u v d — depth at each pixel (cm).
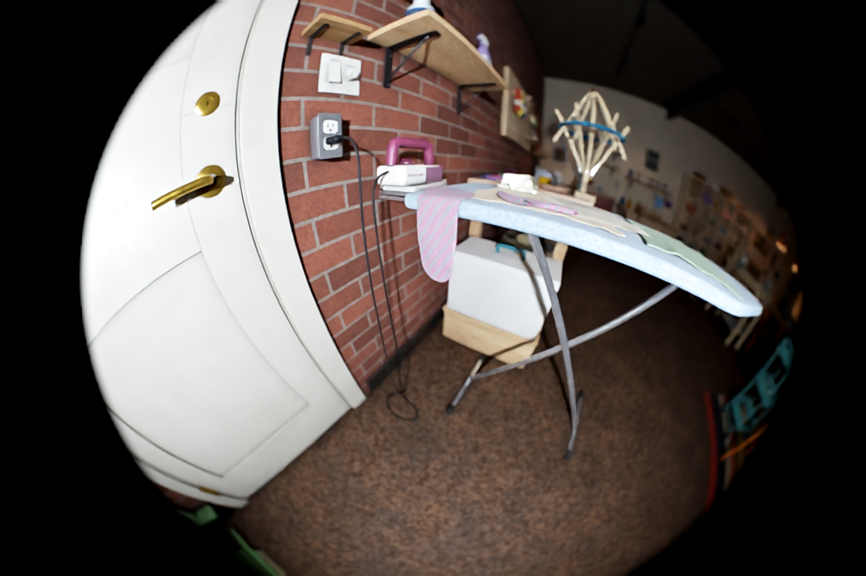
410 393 85.1
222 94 10.5
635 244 21.4
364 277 63.0
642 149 193.7
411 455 59.3
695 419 34.8
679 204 184.8
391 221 65.4
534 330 82.4
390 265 72.5
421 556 19.5
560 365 97.3
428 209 34.5
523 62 117.4
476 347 108.3
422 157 66.2
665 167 179.0
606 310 137.1
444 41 29.3
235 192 23.2
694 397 47.8
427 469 54.4
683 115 94.1
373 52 29.7
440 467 55.4
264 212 29.3
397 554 19.4
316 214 41.6
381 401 80.0
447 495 44.7
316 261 45.8
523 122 152.6
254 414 33.8
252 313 33.0
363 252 59.3
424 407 79.3
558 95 228.8
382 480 48.2
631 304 142.8
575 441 58.4
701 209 154.9
